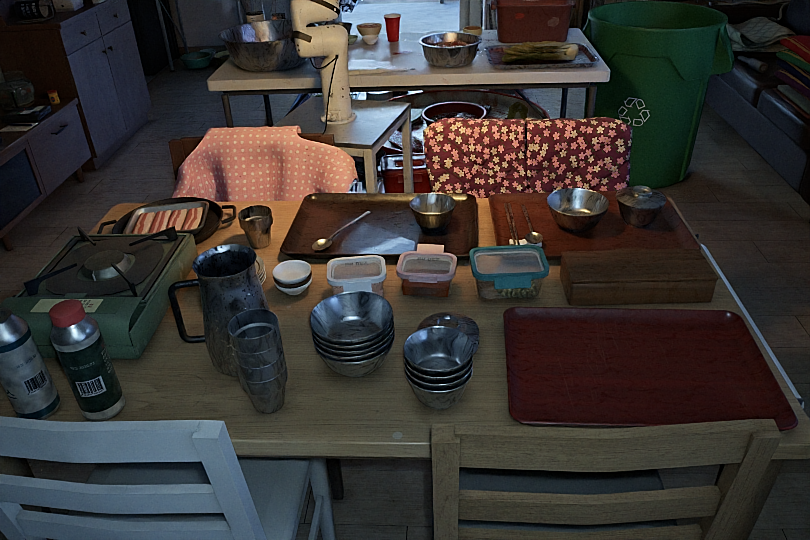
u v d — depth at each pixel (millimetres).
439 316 1168
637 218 1437
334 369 1078
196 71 5380
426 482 1810
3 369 972
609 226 1473
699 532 944
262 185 1714
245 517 940
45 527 1013
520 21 2771
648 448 798
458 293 1290
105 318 1120
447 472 841
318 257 1405
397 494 1780
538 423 966
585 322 1184
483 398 1044
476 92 4366
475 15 5504
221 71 2652
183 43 5739
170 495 922
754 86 3270
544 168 1636
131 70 4078
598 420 984
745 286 2524
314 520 1468
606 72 2448
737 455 813
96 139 3667
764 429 793
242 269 1115
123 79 3976
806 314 2361
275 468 1274
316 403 1050
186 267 1353
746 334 1117
